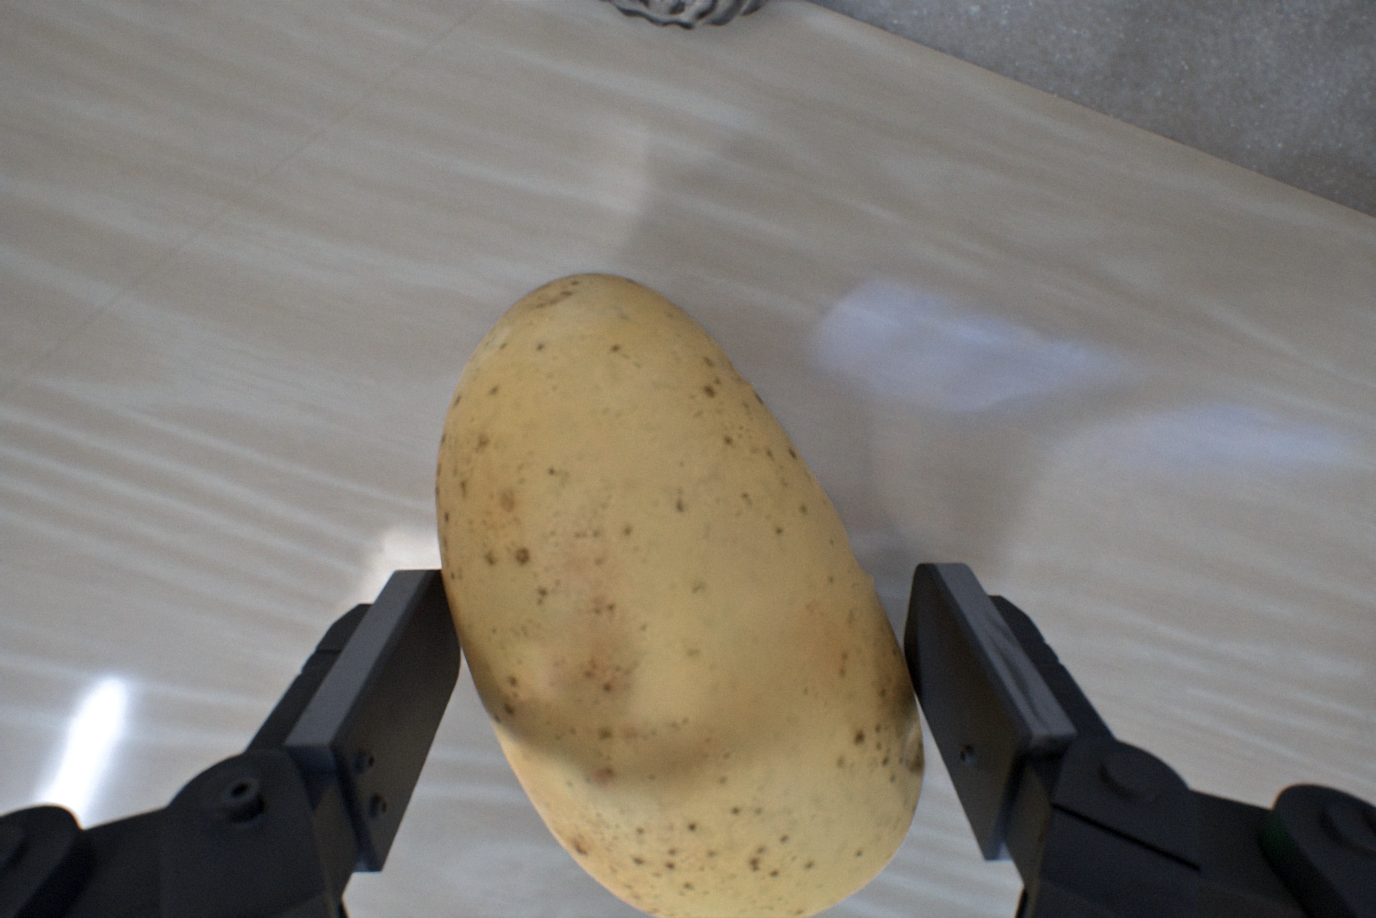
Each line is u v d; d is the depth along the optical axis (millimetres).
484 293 145
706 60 156
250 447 135
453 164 146
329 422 138
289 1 145
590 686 91
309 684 92
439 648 109
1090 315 164
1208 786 157
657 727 91
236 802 67
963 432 157
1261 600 163
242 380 136
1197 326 168
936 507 154
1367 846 64
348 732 80
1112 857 65
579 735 92
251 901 61
